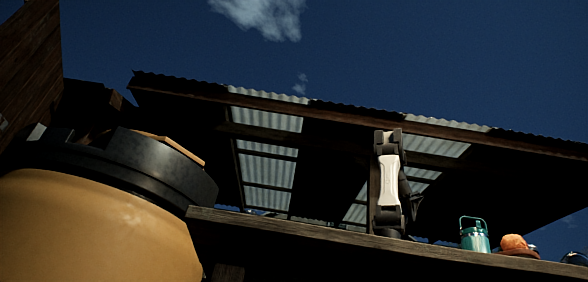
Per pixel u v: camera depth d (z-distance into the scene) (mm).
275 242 840
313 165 3598
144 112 2816
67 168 1260
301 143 2765
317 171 3682
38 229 1089
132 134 1372
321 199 4343
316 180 3910
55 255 1064
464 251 807
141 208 1290
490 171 2757
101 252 1131
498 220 4130
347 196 4175
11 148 1337
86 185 1230
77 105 2634
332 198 4153
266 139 2771
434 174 3367
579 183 2760
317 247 830
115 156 1302
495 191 3412
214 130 2771
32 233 1079
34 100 1994
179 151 1532
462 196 3712
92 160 1271
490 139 2608
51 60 2014
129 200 1275
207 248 932
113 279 1121
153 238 1263
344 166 3435
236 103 2609
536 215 3716
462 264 796
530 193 3410
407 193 1386
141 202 1299
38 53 1827
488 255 805
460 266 806
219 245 815
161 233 1299
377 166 2688
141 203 1297
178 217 1420
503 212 3918
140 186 1306
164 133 3448
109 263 1132
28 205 1129
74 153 1271
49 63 2003
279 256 833
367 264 839
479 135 2621
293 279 805
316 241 803
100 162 1277
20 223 1091
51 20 1824
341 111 2650
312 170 3706
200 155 3775
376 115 2654
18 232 1074
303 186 4083
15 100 1777
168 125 2799
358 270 829
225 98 2629
